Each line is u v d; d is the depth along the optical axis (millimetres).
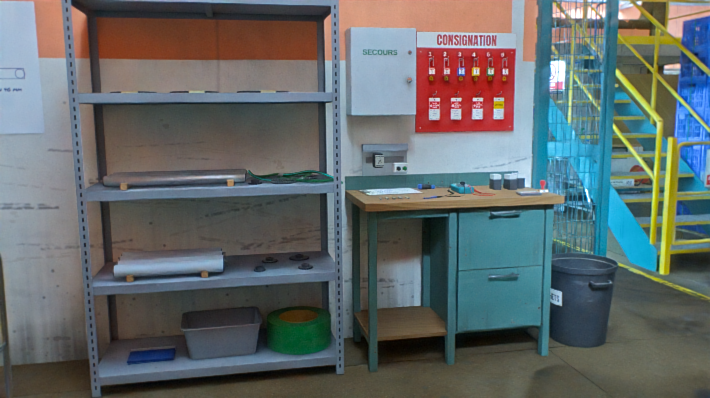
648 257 5070
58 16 3049
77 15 3065
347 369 3146
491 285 3172
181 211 3302
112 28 3105
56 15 3047
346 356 3314
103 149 3173
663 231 4879
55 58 3073
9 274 3176
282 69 3300
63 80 3095
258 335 3364
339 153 2916
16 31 3018
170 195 2792
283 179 3042
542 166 3621
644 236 5109
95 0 2803
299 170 3396
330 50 3336
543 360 3234
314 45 3315
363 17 3345
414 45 3269
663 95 7905
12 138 3087
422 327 3235
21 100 3066
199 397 2850
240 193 2853
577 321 3376
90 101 2669
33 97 3075
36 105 3083
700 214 5606
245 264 3171
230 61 3241
